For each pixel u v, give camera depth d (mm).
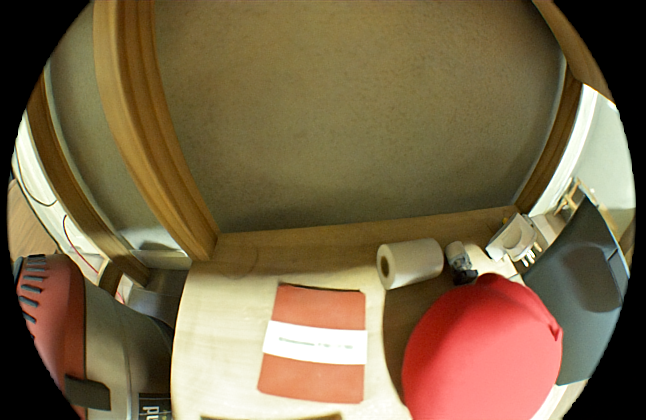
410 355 119
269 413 105
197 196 224
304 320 185
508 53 96
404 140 241
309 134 223
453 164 279
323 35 132
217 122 188
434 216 326
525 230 159
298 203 308
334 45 142
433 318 125
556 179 370
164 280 382
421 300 206
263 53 139
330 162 258
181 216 183
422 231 297
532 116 173
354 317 188
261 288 224
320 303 201
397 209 350
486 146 248
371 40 137
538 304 62
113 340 73
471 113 201
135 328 133
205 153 215
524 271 201
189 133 188
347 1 98
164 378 118
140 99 87
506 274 209
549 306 99
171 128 150
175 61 112
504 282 106
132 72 62
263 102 183
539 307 59
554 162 181
